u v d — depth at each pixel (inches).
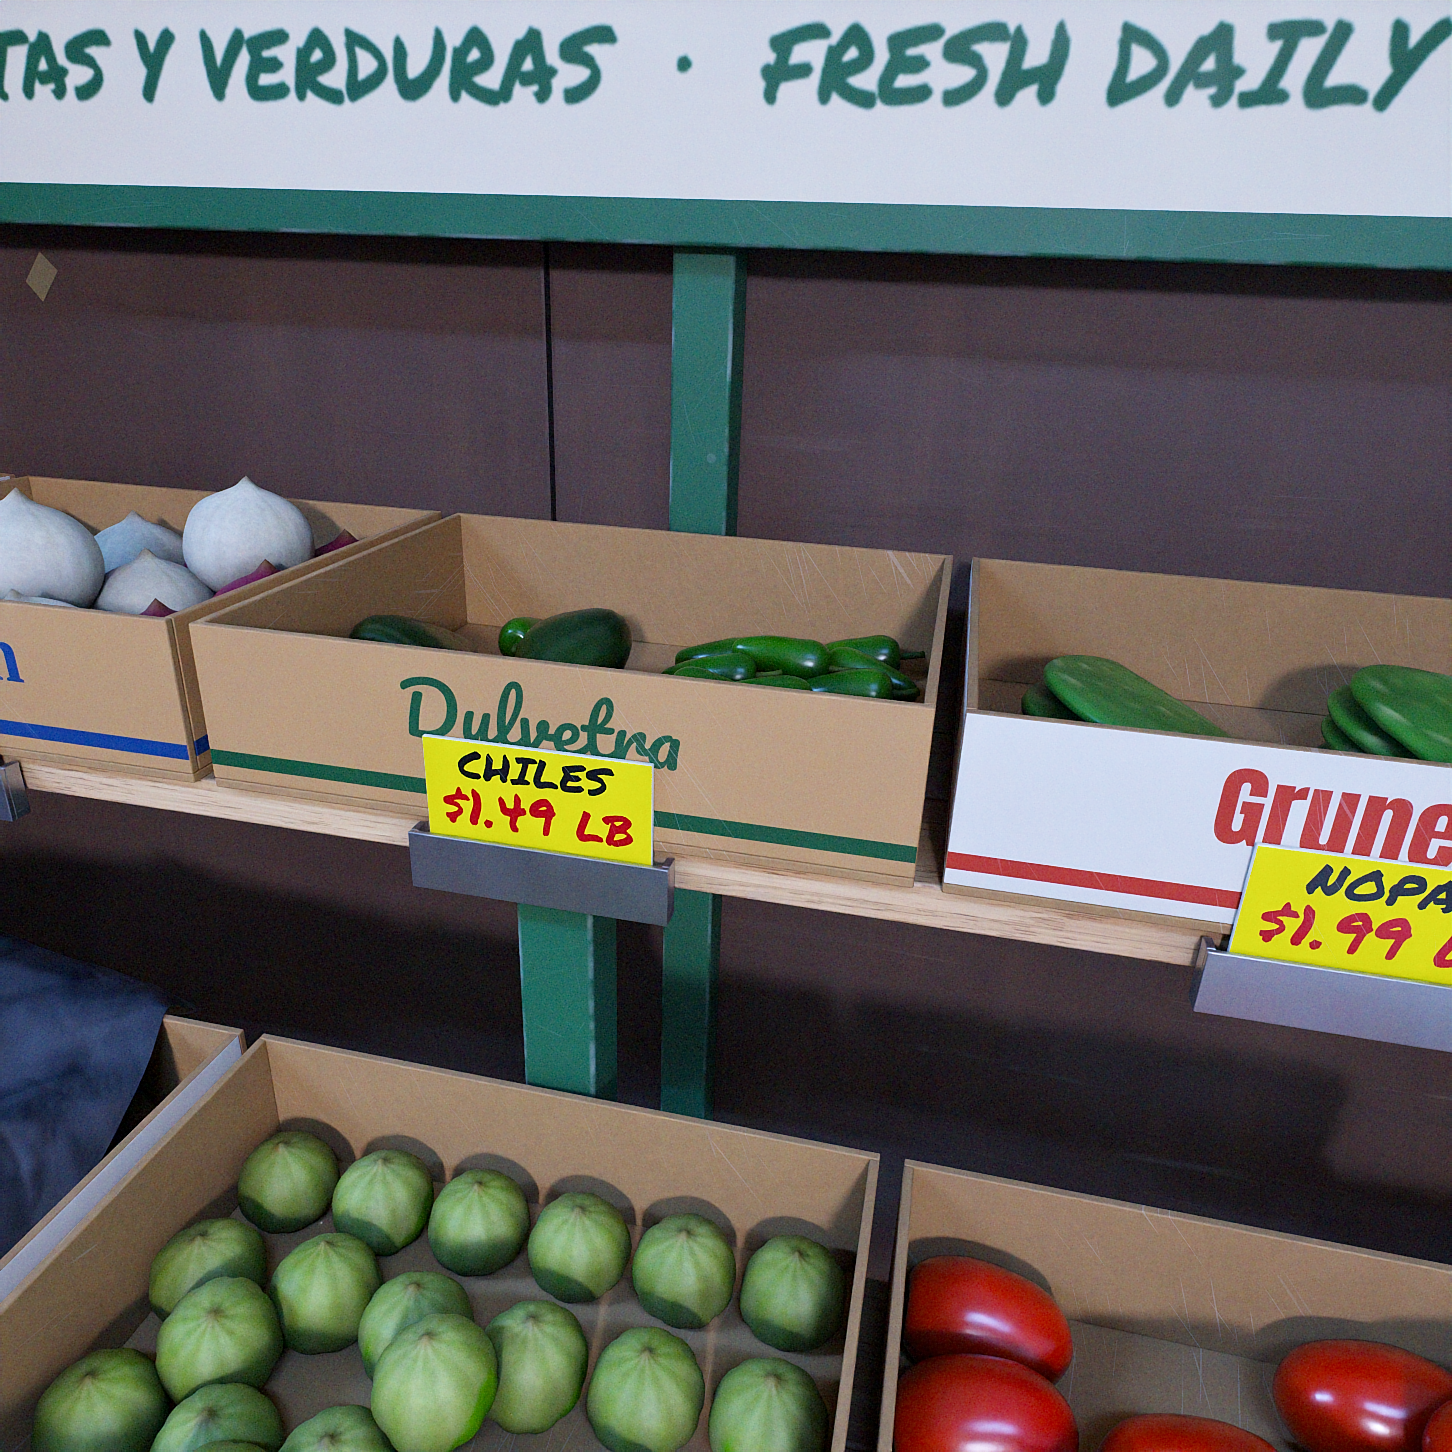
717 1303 20.06
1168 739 15.98
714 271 25.20
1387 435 24.91
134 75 25.75
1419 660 24.80
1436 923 15.98
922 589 26.78
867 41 22.11
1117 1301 20.31
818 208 23.55
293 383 30.55
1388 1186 32.59
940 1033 34.13
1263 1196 33.74
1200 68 21.03
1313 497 25.76
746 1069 36.48
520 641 24.70
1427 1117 31.41
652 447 28.93
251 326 30.17
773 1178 21.08
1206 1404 19.28
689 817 18.38
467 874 19.51
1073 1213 19.74
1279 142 21.20
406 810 19.68
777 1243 20.28
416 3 23.75
